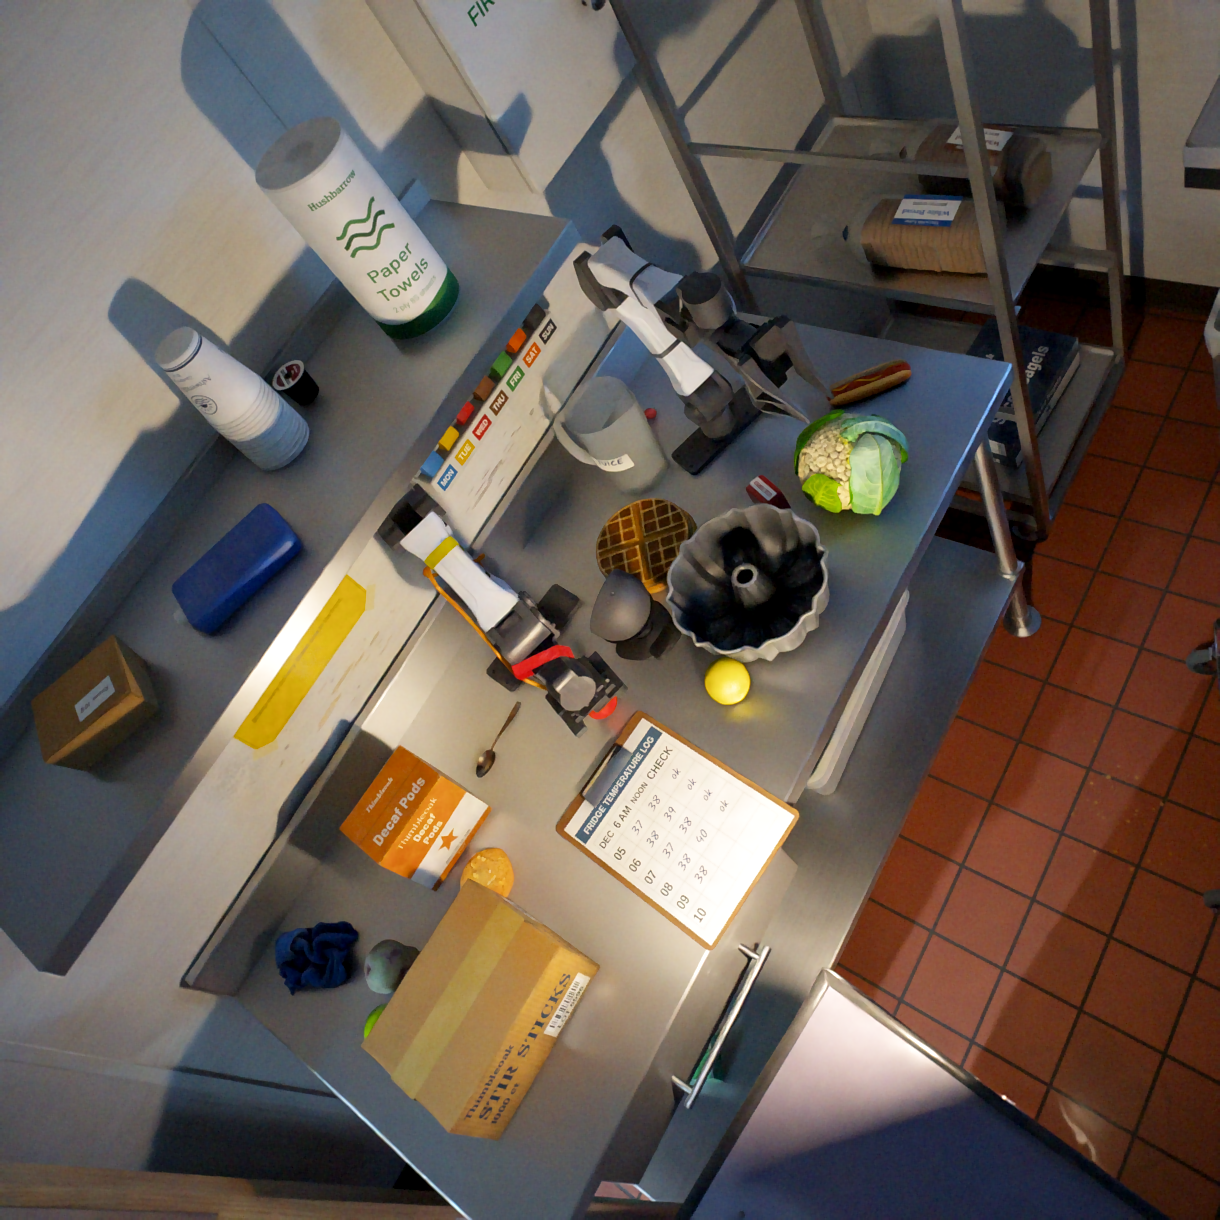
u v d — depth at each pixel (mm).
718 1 2040
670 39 1964
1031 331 2522
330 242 1315
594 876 1592
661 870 1549
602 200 1941
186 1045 1723
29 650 1346
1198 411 2567
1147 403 2632
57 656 1364
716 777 1590
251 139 1389
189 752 1221
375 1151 2192
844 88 2474
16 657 1336
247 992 1728
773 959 2053
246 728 1641
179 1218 1443
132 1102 1669
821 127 2444
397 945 1609
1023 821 2244
